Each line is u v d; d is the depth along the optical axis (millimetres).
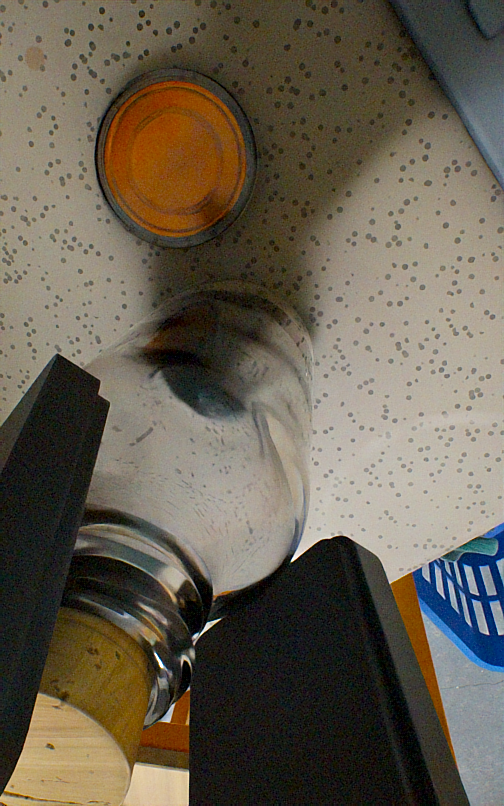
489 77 99
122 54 112
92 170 121
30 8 111
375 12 102
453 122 107
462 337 123
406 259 118
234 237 122
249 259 123
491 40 97
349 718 52
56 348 139
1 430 57
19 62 115
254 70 109
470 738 1380
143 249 126
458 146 109
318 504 144
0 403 148
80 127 118
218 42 108
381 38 104
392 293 121
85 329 136
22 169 124
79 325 136
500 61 98
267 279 124
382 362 128
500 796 1442
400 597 596
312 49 106
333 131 111
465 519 139
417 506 140
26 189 125
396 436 134
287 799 52
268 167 116
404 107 108
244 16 106
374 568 66
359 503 142
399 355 126
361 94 108
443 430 131
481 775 1423
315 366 130
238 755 61
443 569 1053
